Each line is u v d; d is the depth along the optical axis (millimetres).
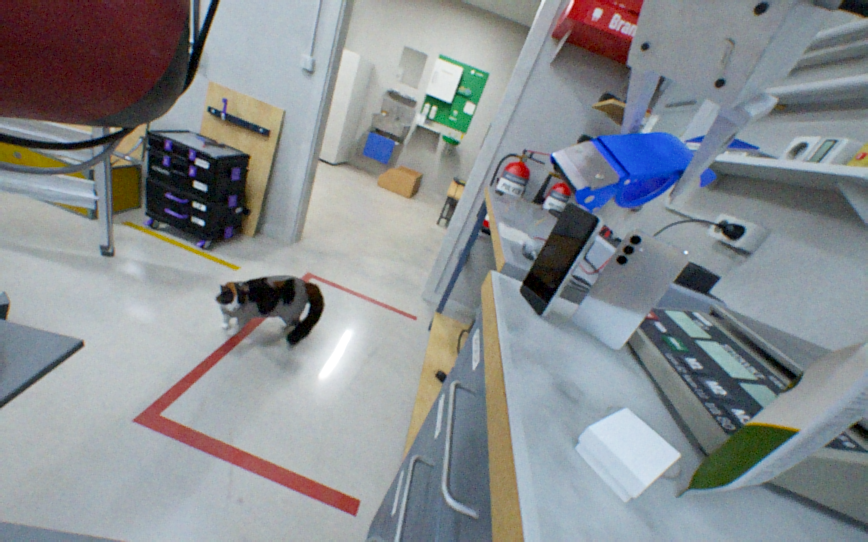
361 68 4448
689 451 343
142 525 833
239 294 1301
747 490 321
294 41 1895
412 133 5075
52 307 1279
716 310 527
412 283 2485
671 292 698
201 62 2026
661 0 240
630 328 474
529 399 328
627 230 1445
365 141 5238
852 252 653
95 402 1041
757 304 790
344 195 3814
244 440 1095
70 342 381
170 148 1728
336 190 3877
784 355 410
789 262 758
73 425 968
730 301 859
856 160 614
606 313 495
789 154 744
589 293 510
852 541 309
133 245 1764
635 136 349
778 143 902
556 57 1713
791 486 318
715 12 215
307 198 2302
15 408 955
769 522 294
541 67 1740
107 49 239
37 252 1493
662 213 1261
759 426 246
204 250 1944
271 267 2029
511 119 1852
